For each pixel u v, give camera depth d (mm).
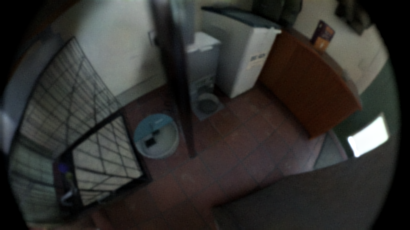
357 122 369
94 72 420
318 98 446
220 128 644
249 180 516
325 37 269
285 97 665
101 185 448
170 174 528
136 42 459
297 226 106
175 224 415
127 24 355
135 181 491
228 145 602
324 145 583
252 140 614
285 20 396
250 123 663
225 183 512
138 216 417
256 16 410
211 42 435
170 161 556
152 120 554
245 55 457
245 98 749
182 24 81
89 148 535
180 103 174
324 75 354
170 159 561
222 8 398
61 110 378
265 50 496
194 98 678
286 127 654
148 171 523
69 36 194
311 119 543
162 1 54
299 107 596
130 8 297
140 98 737
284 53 504
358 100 212
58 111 362
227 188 501
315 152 568
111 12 258
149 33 434
